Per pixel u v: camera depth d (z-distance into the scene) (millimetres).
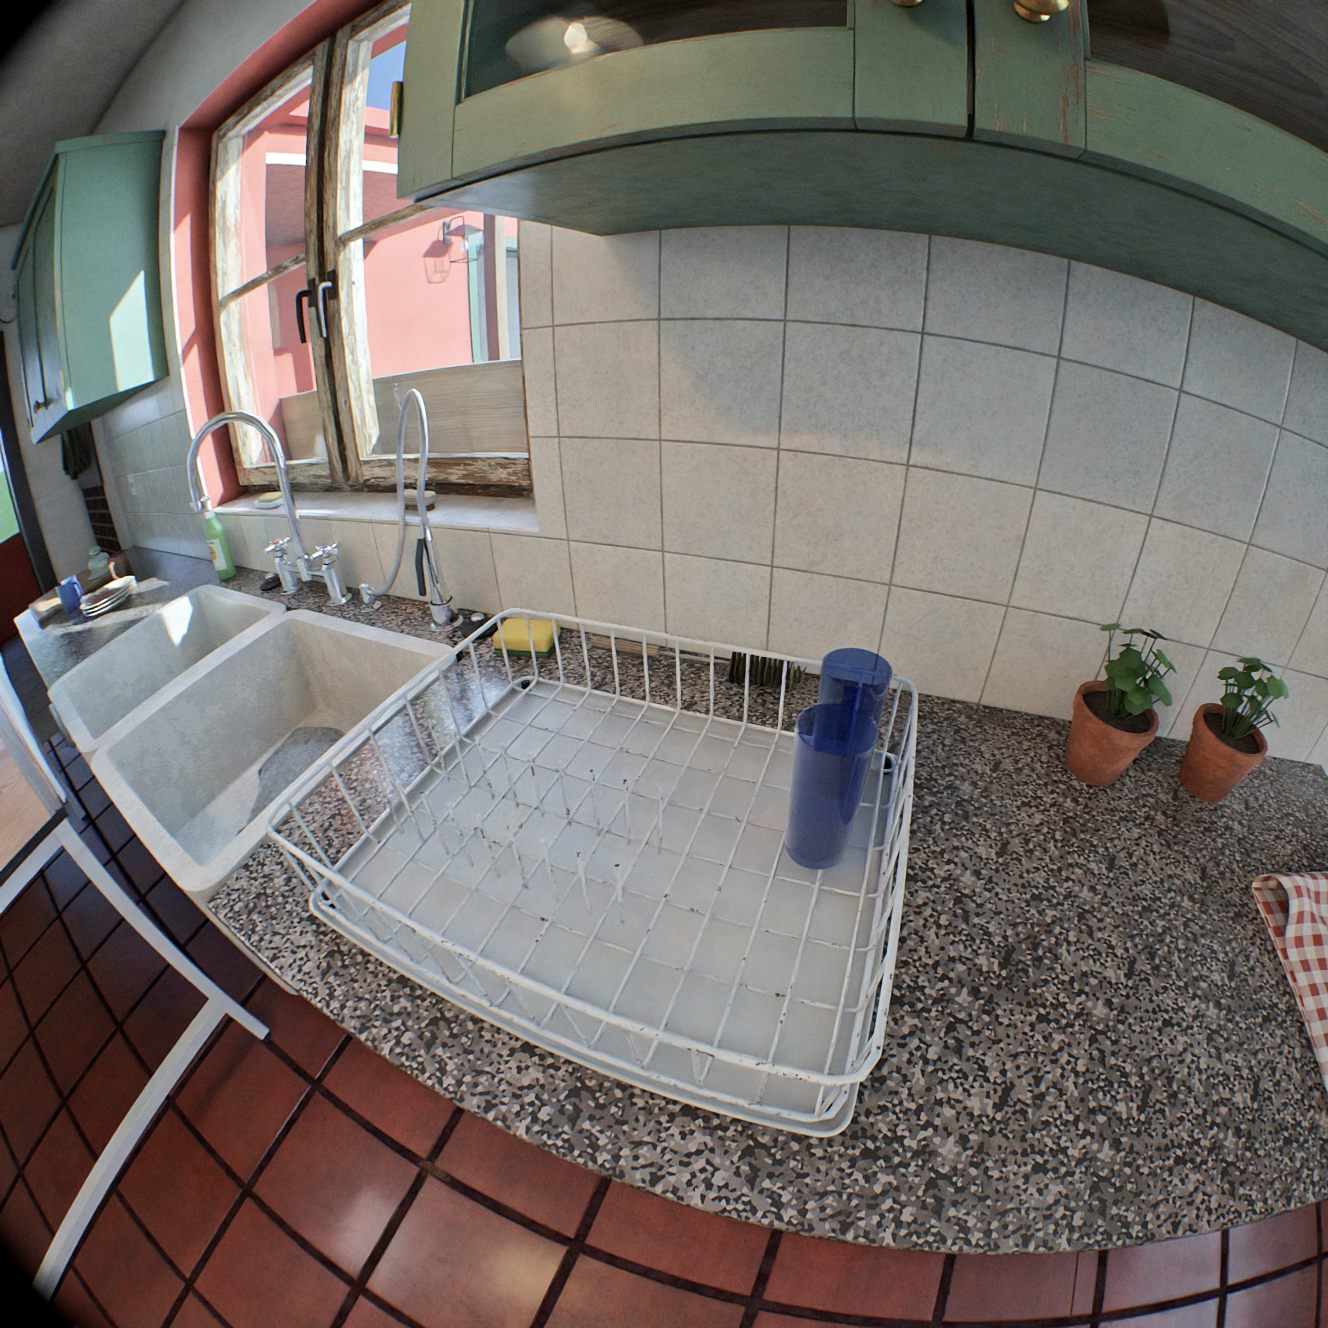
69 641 766
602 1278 603
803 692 736
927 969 404
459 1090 295
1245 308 346
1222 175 150
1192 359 425
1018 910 447
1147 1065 296
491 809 509
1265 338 374
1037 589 617
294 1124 717
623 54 203
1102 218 269
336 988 341
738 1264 651
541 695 679
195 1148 543
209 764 711
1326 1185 135
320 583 1006
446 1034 332
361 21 430
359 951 377
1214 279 304
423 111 236
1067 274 432
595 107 225
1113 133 164
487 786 561
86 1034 604
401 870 434
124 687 797
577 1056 328
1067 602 612
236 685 766
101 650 735
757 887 474
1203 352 415
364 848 464
